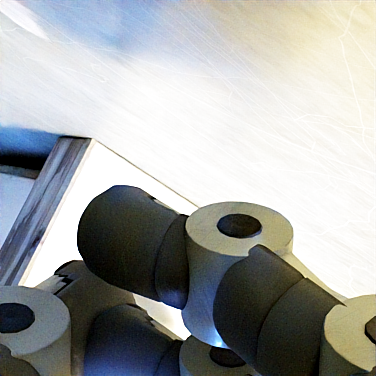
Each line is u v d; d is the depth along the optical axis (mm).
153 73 343
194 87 337
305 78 282
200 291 188
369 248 435
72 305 216
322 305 167
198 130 384
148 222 194
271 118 330
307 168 364
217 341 190
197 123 376
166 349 207
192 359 202
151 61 332
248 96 320
